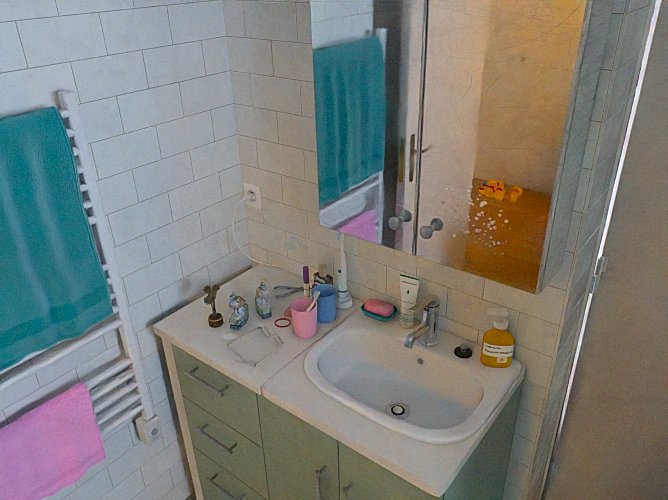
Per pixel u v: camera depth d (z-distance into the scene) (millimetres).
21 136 1183
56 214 1303
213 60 1641
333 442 1315
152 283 1690
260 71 1622
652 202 1388
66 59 1305
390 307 1606
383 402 1519
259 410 1475
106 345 1619
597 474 1841
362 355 1617
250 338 1577
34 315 1308
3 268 1230
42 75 1273
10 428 1369
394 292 1639
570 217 1207
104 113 1417
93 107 1390
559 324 1342
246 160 1817
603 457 1801
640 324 1550
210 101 1674
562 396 1663
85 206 1361
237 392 1512
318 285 1639
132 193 1547
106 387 1569
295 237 1816
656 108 1288
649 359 1592
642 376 1624
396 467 1179
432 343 1505
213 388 1517
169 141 1597
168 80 1539
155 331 1649
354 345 1604
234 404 1550
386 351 1587
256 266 1939
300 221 1772
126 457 1802
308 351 1508
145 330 1719
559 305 1320
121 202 1528
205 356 1516
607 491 1863
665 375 1602
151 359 1771
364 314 1636
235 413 1567
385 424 1269
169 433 1931
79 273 1388
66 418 1470
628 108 1258
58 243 1319
